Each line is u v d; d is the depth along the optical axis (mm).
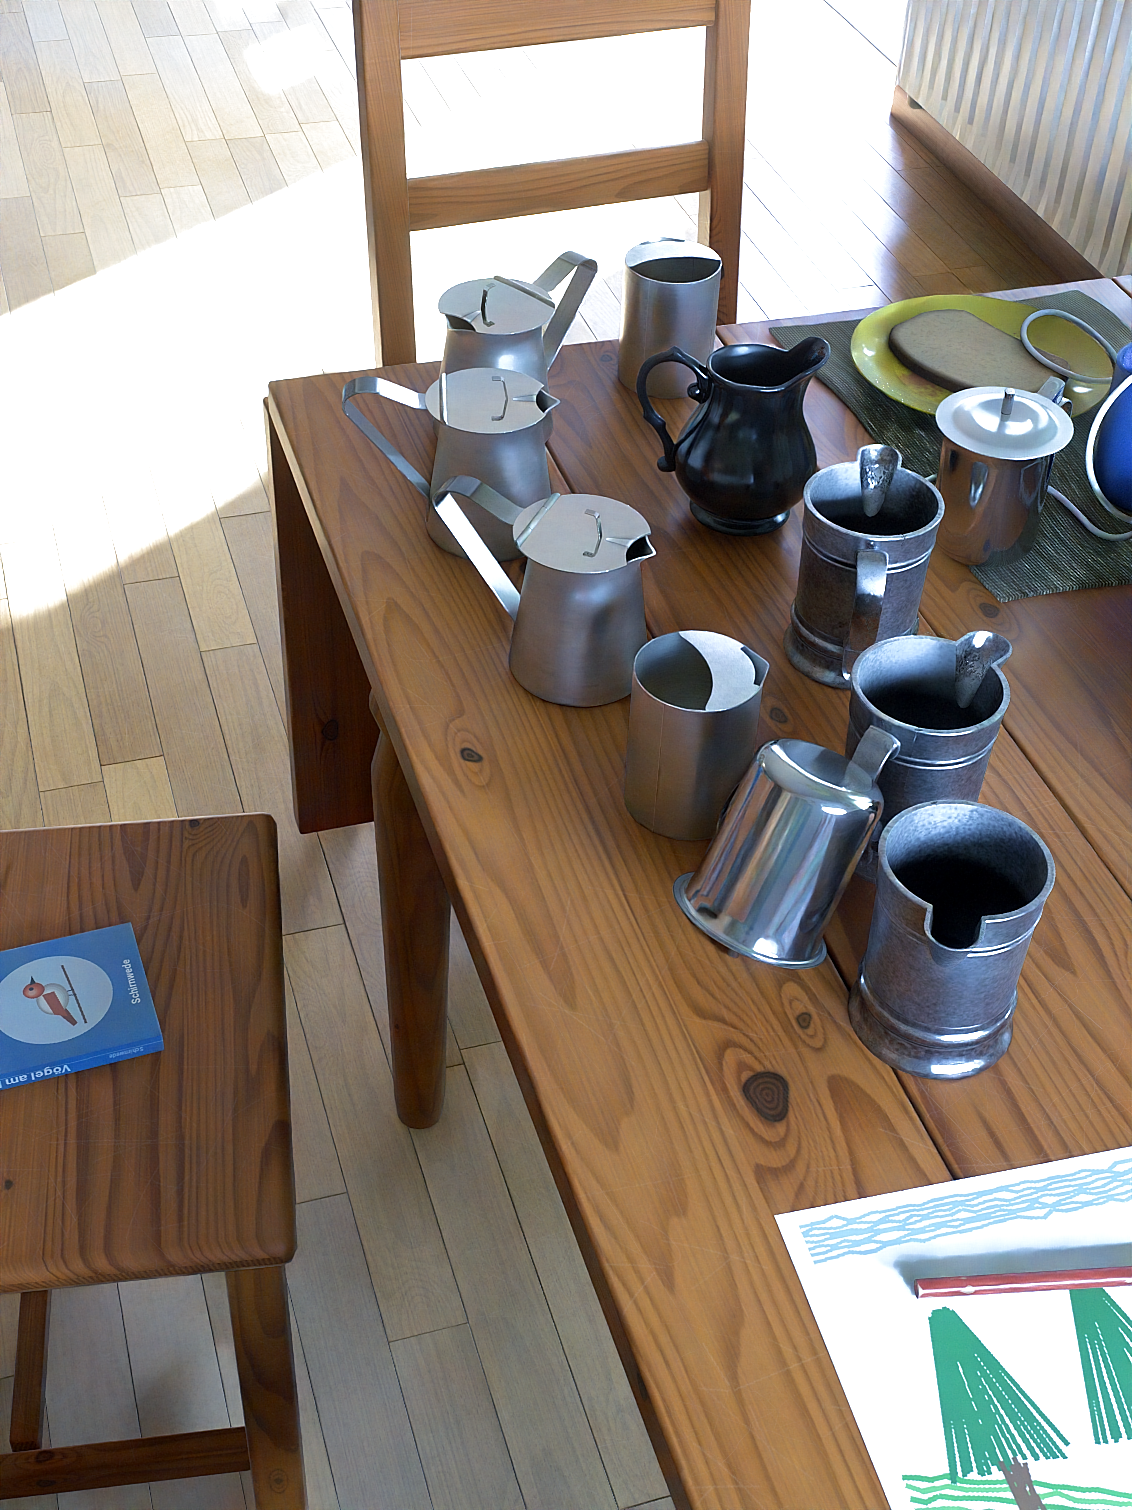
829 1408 798
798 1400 800
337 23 3886
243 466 2663
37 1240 1186
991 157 3083
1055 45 2865
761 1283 842
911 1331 826
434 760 1093
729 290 2023
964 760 975
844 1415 796
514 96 3646
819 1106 916
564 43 3851
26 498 2585
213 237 3171
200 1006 1332
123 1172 1226
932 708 1040
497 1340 1657
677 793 1029
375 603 1201
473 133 3514
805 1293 839
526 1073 929
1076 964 992
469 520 1220
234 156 3404
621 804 1071
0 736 2222
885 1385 807
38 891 1409
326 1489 1551
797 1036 949
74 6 3900
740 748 1020
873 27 3961
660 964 981
